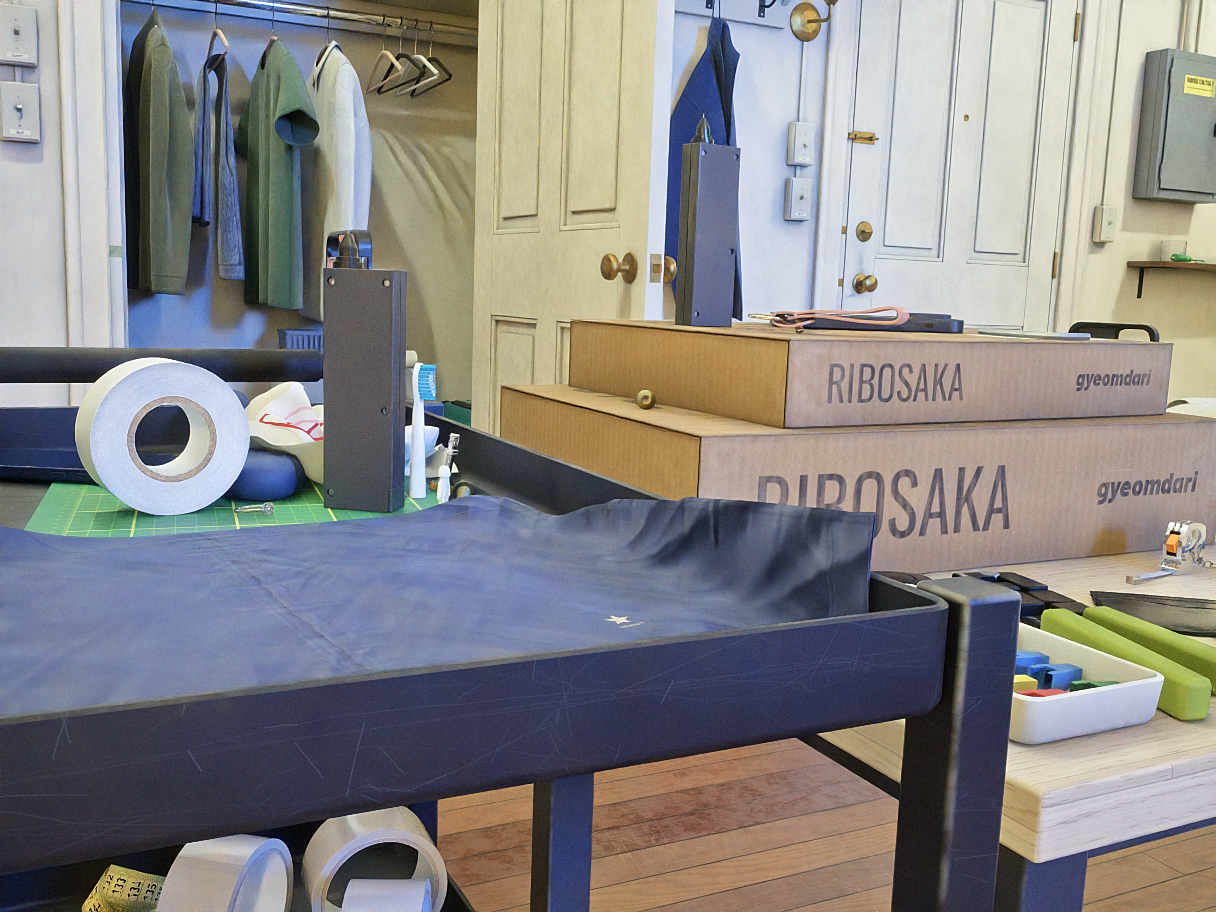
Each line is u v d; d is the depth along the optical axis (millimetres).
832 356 720
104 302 2644
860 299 3628
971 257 3824
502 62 2854
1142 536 855
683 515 518
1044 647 561
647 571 527
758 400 732
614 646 315
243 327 3542
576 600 476
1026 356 807
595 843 1928
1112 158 4029
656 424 717
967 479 769
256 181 3335
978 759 384
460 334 3859
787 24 3362
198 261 3456
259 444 704
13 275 2566
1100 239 4014
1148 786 459
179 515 614
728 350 758
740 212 3384
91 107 2576
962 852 387
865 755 523
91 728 256
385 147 3655
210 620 431
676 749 329
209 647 400
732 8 3251
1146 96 4031
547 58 2605
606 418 780
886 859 1910
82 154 2580
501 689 301
